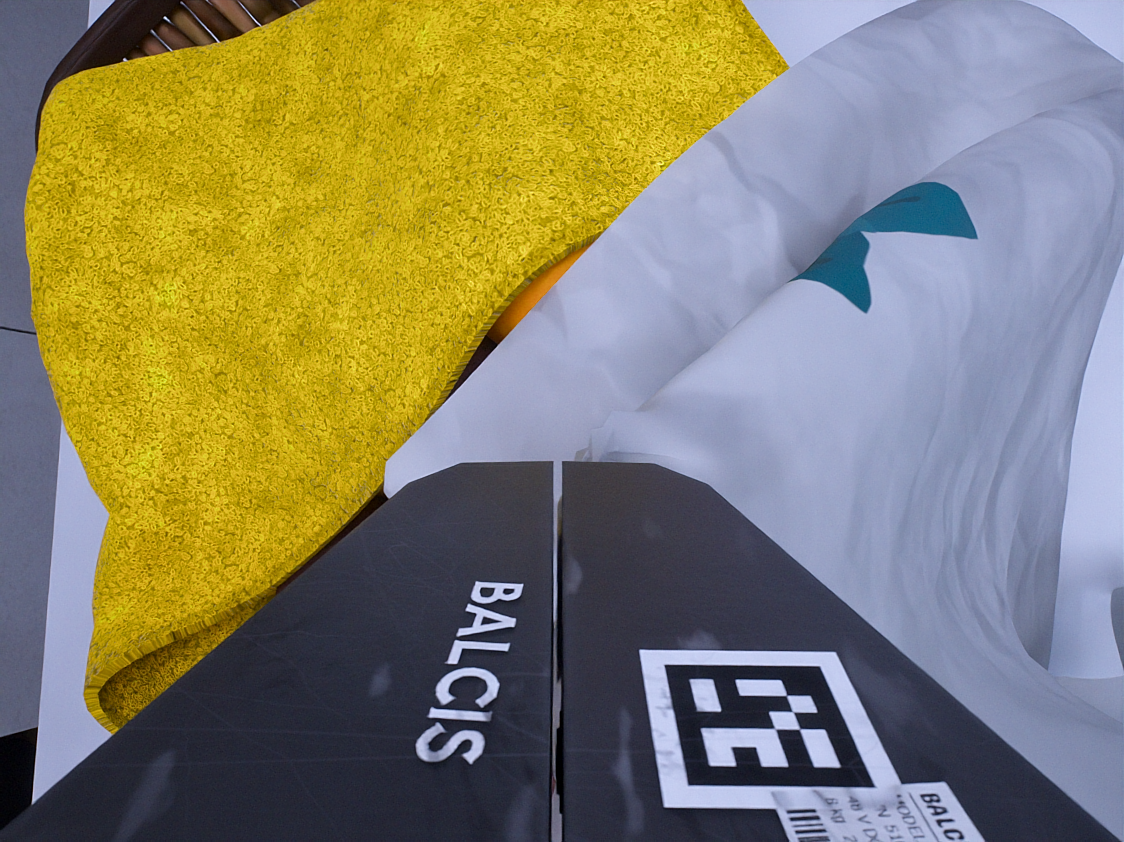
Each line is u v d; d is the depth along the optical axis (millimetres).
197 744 55
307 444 271
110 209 286
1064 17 298
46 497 1324
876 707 58
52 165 285
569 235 216
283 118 288
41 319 284
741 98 241
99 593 290
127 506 286
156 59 305
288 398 268
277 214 279
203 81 298
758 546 77
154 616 281
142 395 287
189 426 288
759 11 340
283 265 271
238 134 290
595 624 66
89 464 288
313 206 274
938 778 52
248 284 274
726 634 65
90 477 289
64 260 282
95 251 283
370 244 253
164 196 286
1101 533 280
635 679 60
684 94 241
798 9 334
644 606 69
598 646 64
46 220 282
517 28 247
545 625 66
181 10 351
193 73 299
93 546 455
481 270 222
